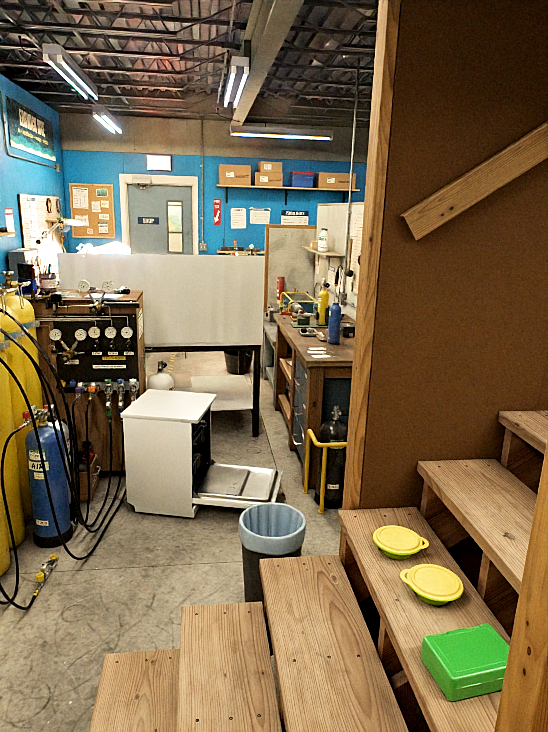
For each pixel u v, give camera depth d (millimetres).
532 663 870
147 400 3257
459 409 1845
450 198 1603
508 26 1528
